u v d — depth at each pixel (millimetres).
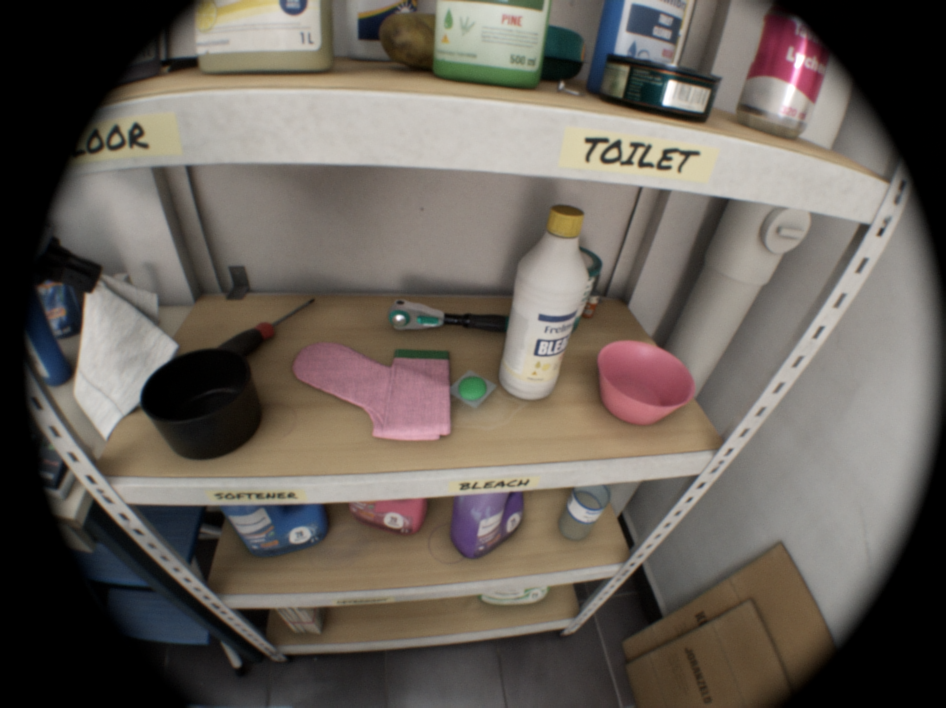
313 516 688
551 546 771
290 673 914
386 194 631
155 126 191
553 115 223
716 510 879
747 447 795
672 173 255
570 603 1023
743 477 803
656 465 501
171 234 567
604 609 1133
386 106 208
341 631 910
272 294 689
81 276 380
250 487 413
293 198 612
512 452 484
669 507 657
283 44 227
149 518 756
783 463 704
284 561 688
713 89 250
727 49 544
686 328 775
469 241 705
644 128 234
